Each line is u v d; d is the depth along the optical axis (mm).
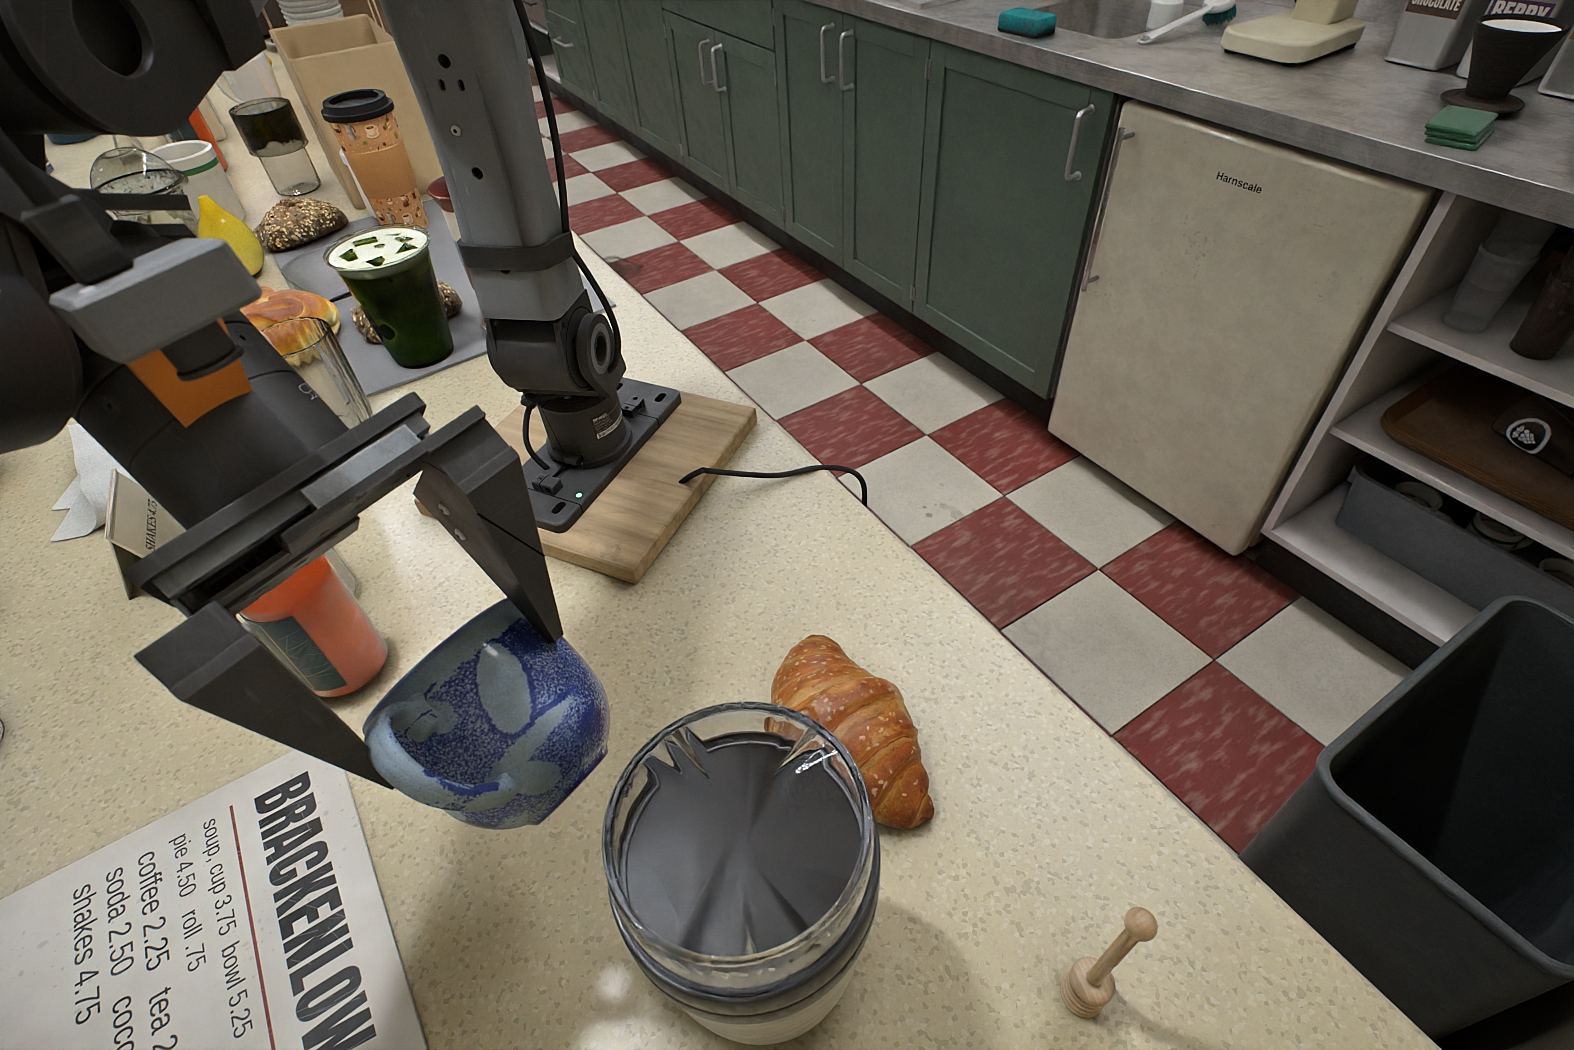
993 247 1960
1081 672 1585
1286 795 1385
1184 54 1503
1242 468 1615
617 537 596
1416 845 1207
